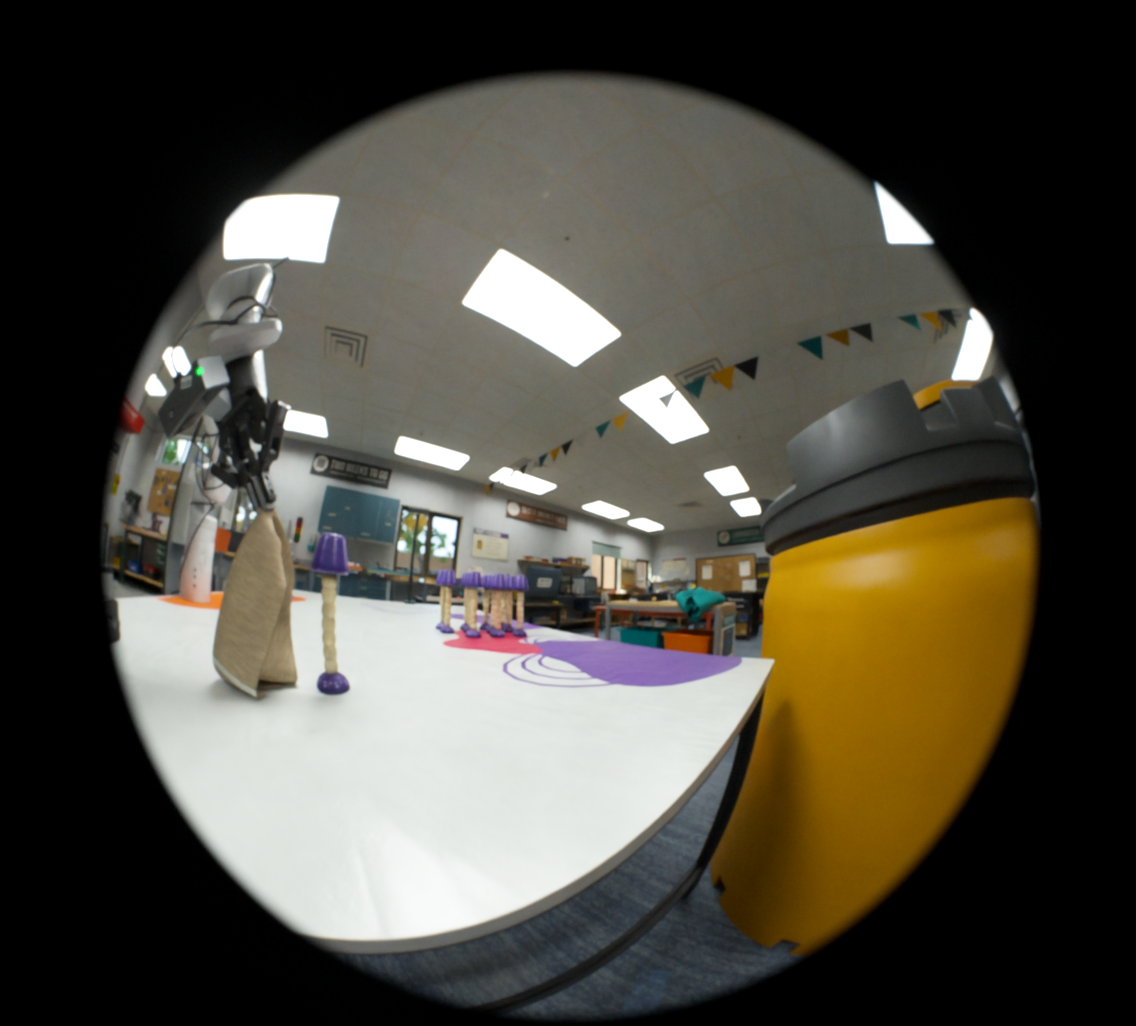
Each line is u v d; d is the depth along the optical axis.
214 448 0.181
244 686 0.087
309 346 1.234
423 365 1.982
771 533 0.531
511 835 0.079
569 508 6.588
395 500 3.631
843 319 0.816
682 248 0.881
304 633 0.326
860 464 0.236
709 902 0.193
